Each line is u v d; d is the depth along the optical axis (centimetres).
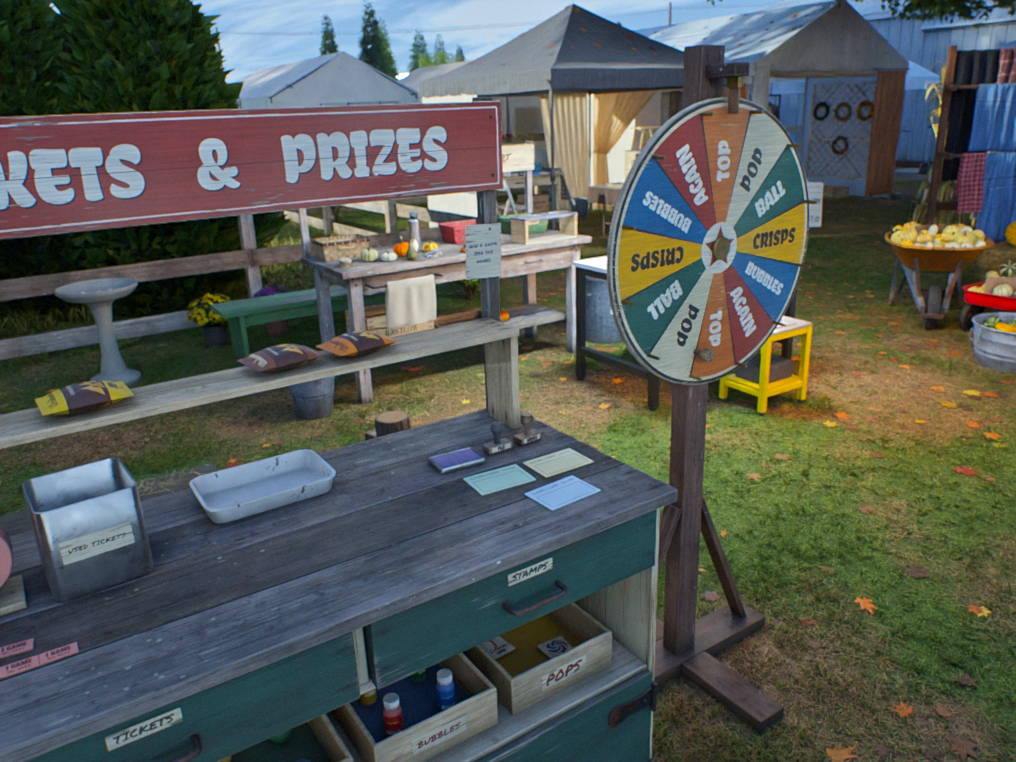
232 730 117.7
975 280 696.8
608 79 878.7
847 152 1352.7
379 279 456.0
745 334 210.8
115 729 107.4
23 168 132.5
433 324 499.9
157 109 638.8
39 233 136.2
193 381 155.4
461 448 182.9
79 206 138.6
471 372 519.7
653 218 181.6
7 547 126.1
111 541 130.8
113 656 115.4
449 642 137.4
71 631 121.5
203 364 558.8
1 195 131.7
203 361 566.2
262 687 118.7
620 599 178.1
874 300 664.3
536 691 163.1
